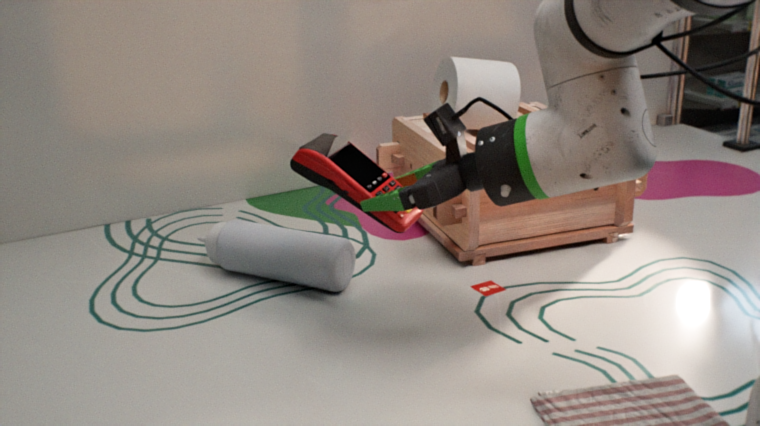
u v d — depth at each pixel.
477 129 1.457
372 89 1.698
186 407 0.976
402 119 1.532
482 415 0.947
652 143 0.909
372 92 1.700
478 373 1.030
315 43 1.610
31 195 1.457
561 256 1.353
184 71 1.511
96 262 1.374
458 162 1.023
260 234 1.268
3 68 1.373
